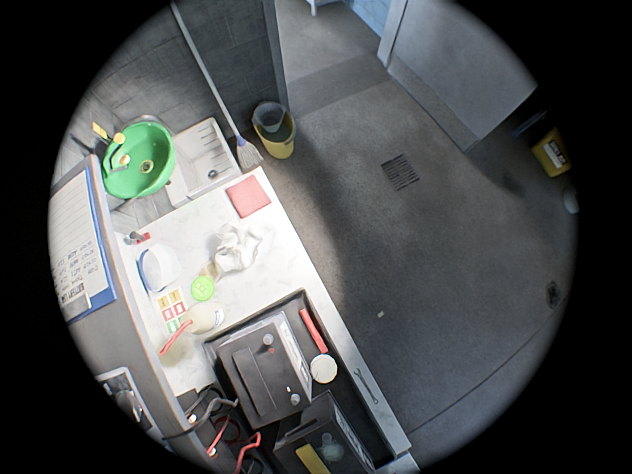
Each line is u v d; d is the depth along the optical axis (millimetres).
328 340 741
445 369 1510
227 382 731
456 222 1749
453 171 1847
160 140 833
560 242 1711
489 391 1461
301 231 1732
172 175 1490
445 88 1646
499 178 1837
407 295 1629
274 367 581
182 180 1481
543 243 1710
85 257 403
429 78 1714
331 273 1664
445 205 1780
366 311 1605
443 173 1842
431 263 1679
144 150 831
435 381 1493
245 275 819
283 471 661
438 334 1566
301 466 524
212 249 839
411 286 1643
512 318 1581
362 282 1650
